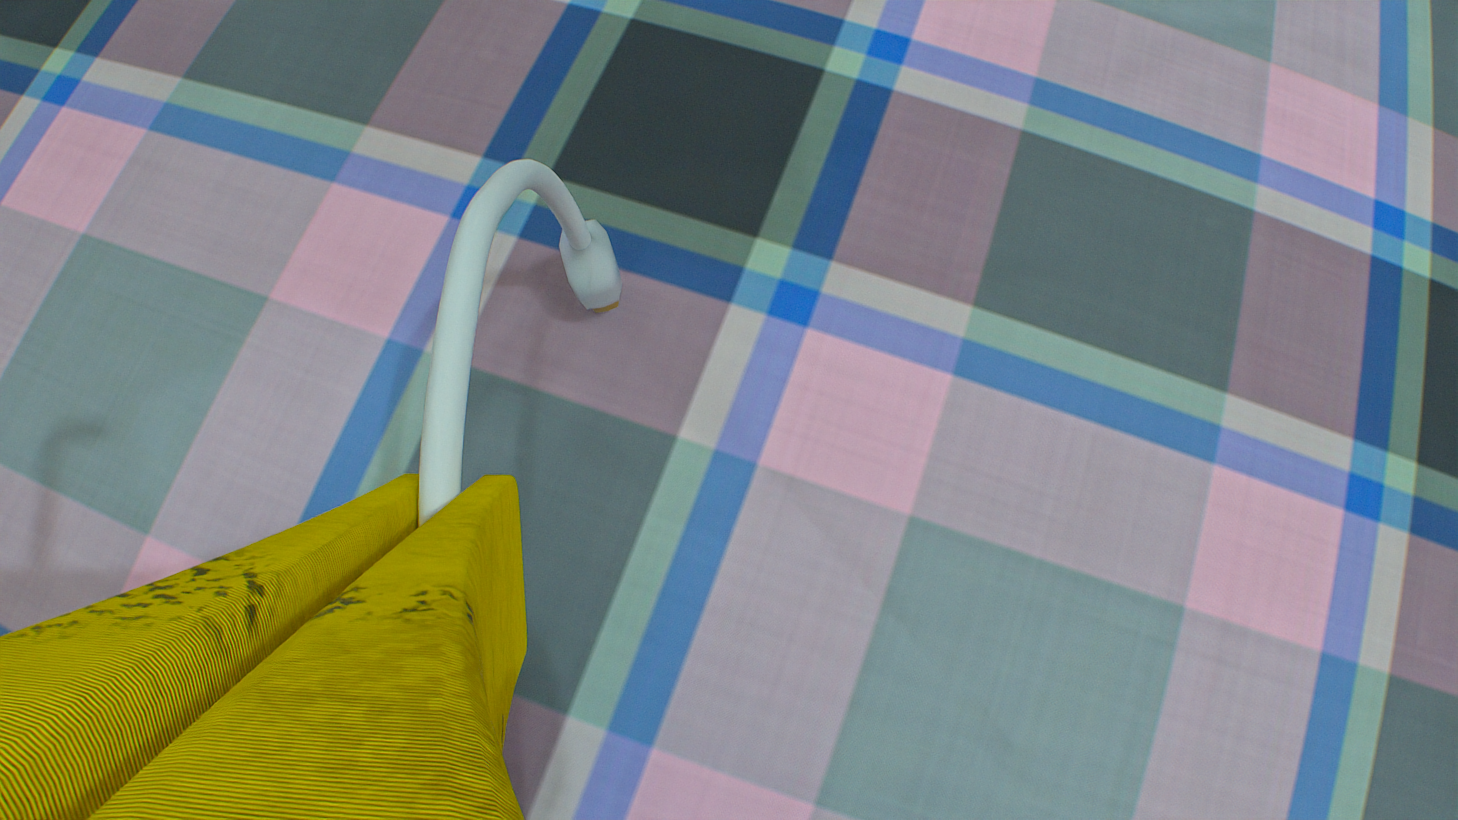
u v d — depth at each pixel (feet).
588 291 0.635
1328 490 0.673
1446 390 0.699
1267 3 0.827
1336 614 0.643
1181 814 0.602
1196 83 0.794
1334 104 0.789
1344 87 0.796
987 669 0.637
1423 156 0.772
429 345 0.718
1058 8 0.820
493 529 0.290
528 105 0.788
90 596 0.656
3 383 0.713
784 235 0.744
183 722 0.175
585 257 0.614
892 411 0.697
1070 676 0.634
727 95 0.788
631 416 0.698
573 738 0.626
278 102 0.796
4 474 0.687
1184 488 0.676
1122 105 0.785
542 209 0.754
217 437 0.696
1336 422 0.691
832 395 0.701
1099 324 0.718
